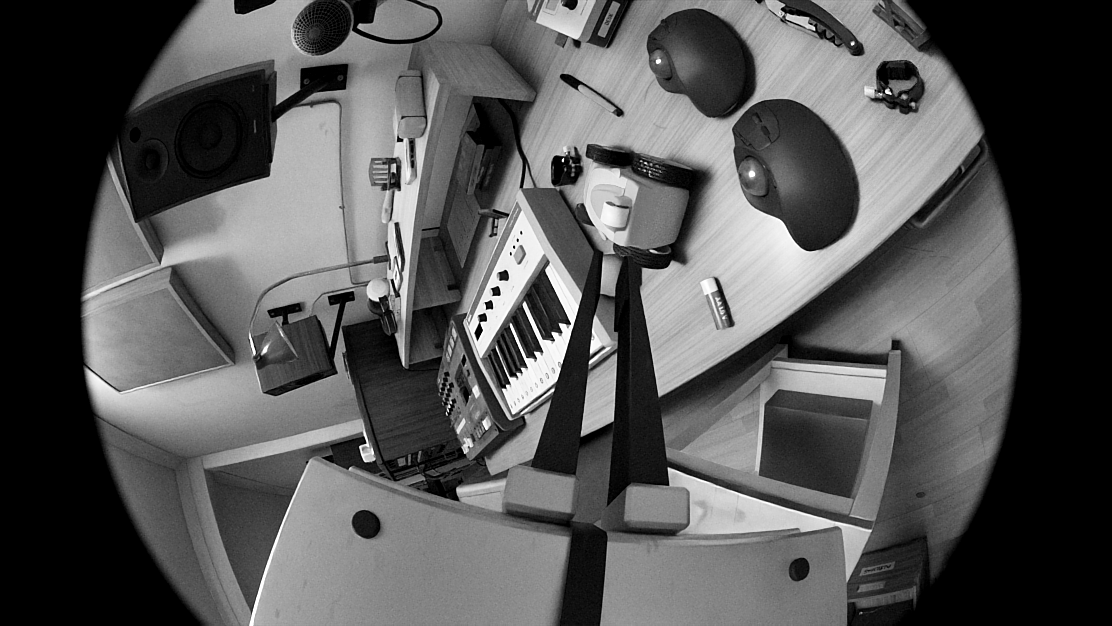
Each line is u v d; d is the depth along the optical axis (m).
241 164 0.317
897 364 0.483
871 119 0.147
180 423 1.056
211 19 0.199
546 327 0.494
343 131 0.599
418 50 0.449
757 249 0.266
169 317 0.568
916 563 0.349
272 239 0.716
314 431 2.083
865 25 0.111
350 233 0.869
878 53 0.115
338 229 0.832
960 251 0.376
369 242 0.941
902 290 0.550
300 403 1.614
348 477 0.060
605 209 0.273
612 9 0.290
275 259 0.775
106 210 0.226
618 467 0.095
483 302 0.638
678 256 0.343
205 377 0.951
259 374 0.789
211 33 0.222
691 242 0.325
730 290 0.299
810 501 0.279
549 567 0.053
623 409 0.108
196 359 0.767
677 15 0.223
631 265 0.153
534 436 0.727
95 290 0.282
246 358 1.036
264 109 0.289
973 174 0.108
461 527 0.057
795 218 0.197
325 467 0.060
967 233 0.347
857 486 0.531
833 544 0.052
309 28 0.140
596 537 0.058
